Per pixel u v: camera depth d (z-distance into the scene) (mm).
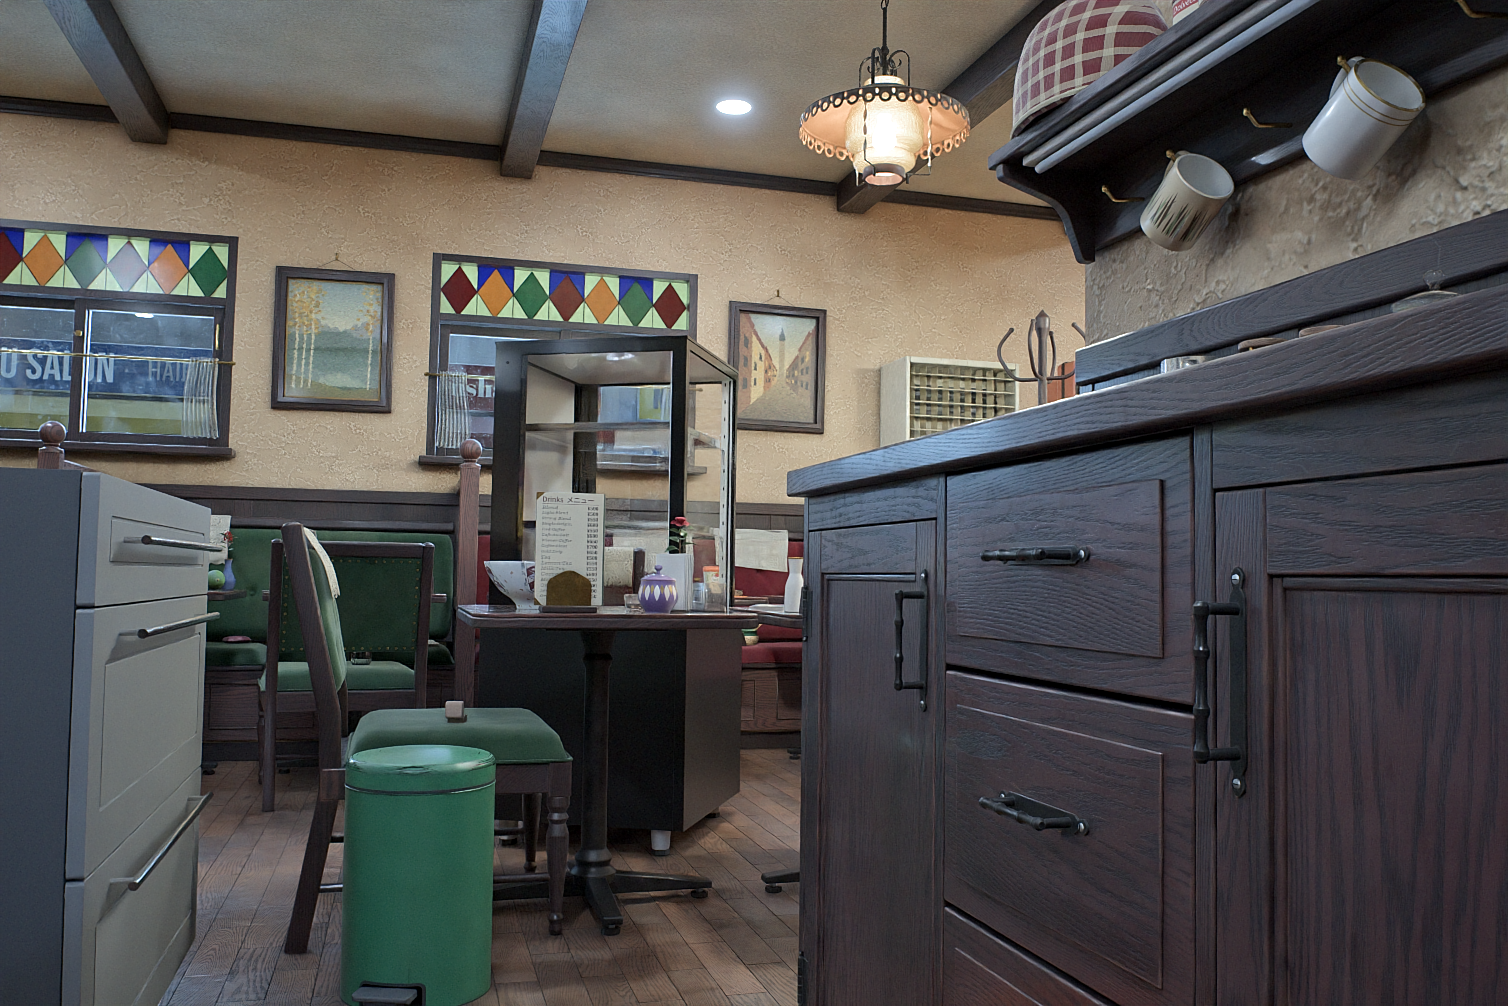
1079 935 935
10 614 1247
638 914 2547
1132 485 887
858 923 1416
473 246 5358
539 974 2151
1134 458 891
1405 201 1213
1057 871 970
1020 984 1027
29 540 1256
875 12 4057
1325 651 708
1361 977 671
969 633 1137
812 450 5755
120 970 1433
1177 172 1423
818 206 5835
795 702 5069
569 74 4600
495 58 4461
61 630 1260
